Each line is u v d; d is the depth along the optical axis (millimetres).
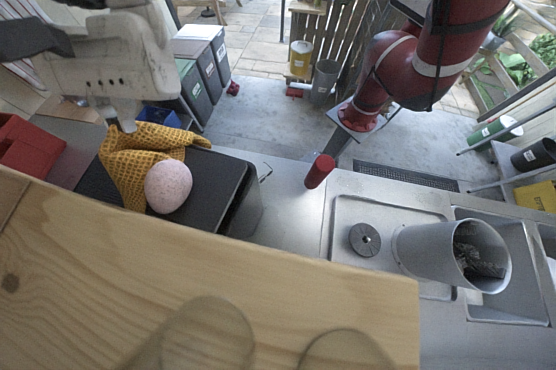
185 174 200
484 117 1818
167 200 184
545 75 1216
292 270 115
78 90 152
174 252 119
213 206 212
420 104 369
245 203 256
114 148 187
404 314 102
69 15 793
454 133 1818
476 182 1549
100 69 135
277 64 2317
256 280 112
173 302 105
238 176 227
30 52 89
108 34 117
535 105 1296
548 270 443
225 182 226
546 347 355
